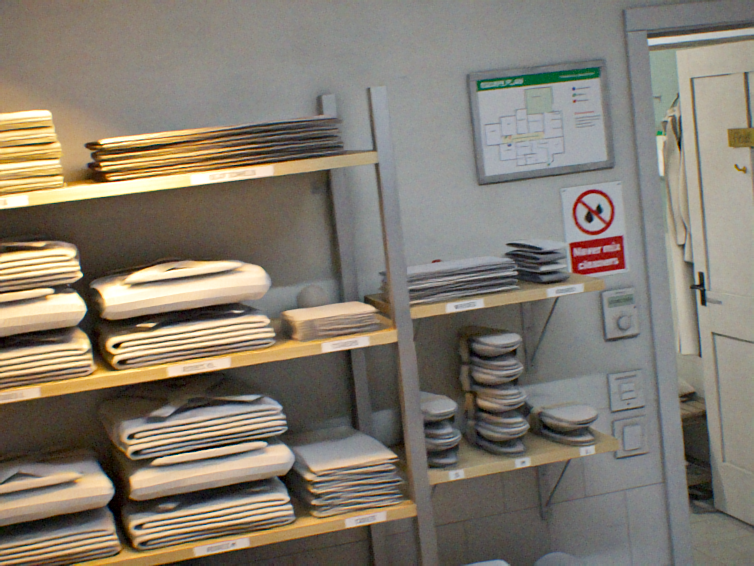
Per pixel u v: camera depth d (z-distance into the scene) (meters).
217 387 2.979
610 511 3.402
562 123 3.283
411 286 2.945
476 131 3.222
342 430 3.108
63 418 3.035
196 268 2.683
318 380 3.181
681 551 3.447
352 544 3.233
